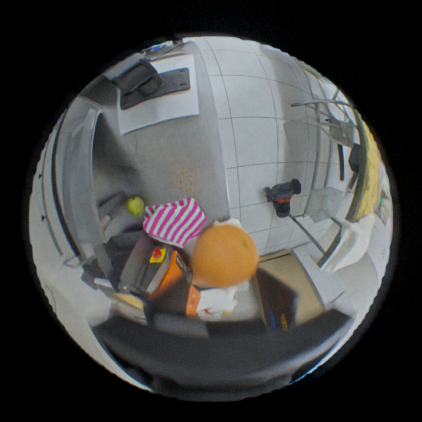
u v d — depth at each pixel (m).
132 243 0.383
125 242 0.378
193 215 0.345
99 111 0.130
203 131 0.234
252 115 0.719
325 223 1.569
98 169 0.243
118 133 0.201
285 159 0.950
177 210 0.323
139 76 0.060
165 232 0.379
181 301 0.076
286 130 0.775
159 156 0.259
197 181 0.309
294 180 0.920
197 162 0.278
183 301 0.080
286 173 1.038
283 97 0.568
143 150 0.243
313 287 1.152
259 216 1.344
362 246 0.346
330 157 0.709
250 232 1.490
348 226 0.392
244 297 1.869
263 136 0.828
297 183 0.886
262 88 0.543
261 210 1.295
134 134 0.214
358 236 0.337
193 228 0.380
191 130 0.231
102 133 0.184
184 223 0.359
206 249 0.087
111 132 0.193
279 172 1.032
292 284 1.250
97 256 0.174
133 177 0.281
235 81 0.521
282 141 0.845
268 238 1.598
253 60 0.307
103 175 0.258
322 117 0.589
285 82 0.437
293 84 0.424
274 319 0.052
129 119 0.179
